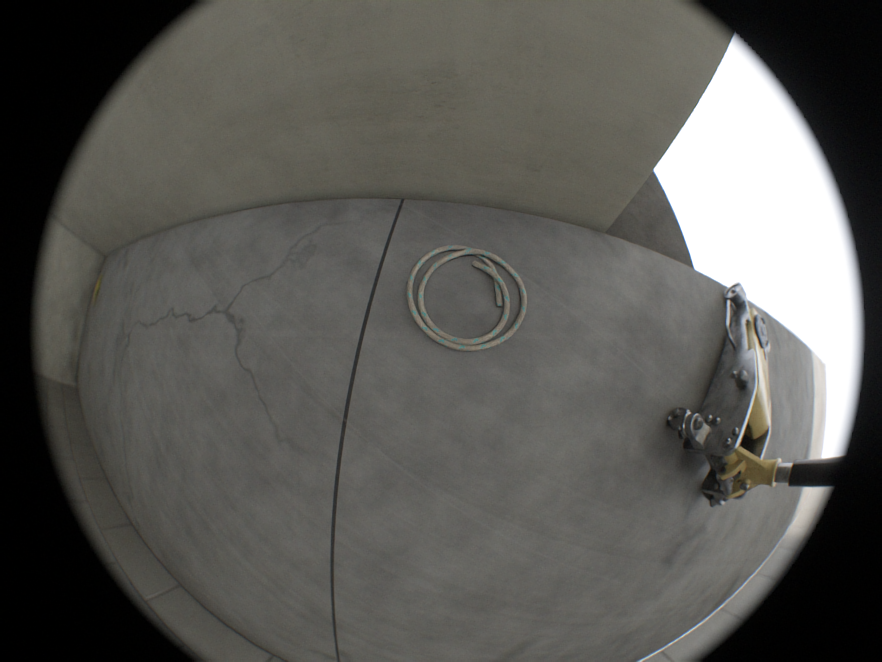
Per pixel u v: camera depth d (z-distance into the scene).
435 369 0.374
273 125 0.263
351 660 0.169
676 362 0.366
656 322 0.390
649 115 0.171
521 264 0.423
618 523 0.287
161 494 0.263
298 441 0.341
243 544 0.266
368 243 0.439
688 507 0.271
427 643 0.212
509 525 0.302
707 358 0.365
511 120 0.264
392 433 0.347
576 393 0.359
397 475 0.329
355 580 0.266
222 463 0.318
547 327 0.390
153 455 0.296
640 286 0.412
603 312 0.397
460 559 0.286
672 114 0.147
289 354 0.382
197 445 0.324
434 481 0.327
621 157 0.262
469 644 0.210
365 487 0.323
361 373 0.373
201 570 0.204
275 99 0.212
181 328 0.401
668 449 0.319
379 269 0.423
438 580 0.272
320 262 0.431
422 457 0.337
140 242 0.550
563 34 0.112
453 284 0.412
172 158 0.236
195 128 0.196
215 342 0.389
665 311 0.397
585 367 0.370
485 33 0.137
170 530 0.227
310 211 0.472
